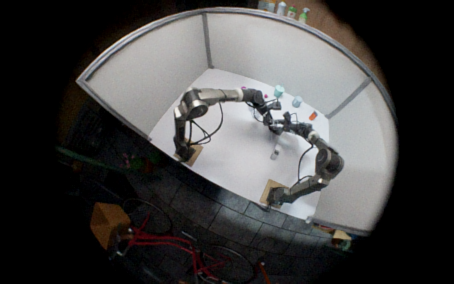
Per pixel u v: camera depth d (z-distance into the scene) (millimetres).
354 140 401
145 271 720
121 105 417
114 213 447
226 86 879
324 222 355
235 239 1117
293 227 1128
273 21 390
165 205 1283
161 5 800
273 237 1097
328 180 241
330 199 431
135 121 556
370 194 179
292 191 370
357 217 190
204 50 781
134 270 665
